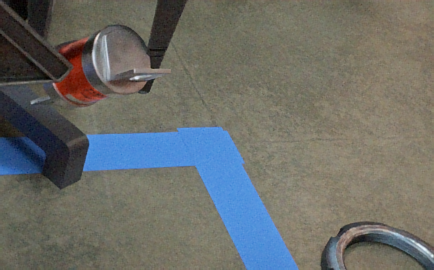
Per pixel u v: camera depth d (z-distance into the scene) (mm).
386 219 808
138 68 582
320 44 984
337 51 983
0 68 533
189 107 850
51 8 594
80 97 595
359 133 888
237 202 774
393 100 943
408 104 945
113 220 723
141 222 729
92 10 921
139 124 814
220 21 966
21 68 537
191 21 952
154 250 711
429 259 771
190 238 730
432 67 1008
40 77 543
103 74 569
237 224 755
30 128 731
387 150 880
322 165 839
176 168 785
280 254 743
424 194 846
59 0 918
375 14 1059
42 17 580
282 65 938
